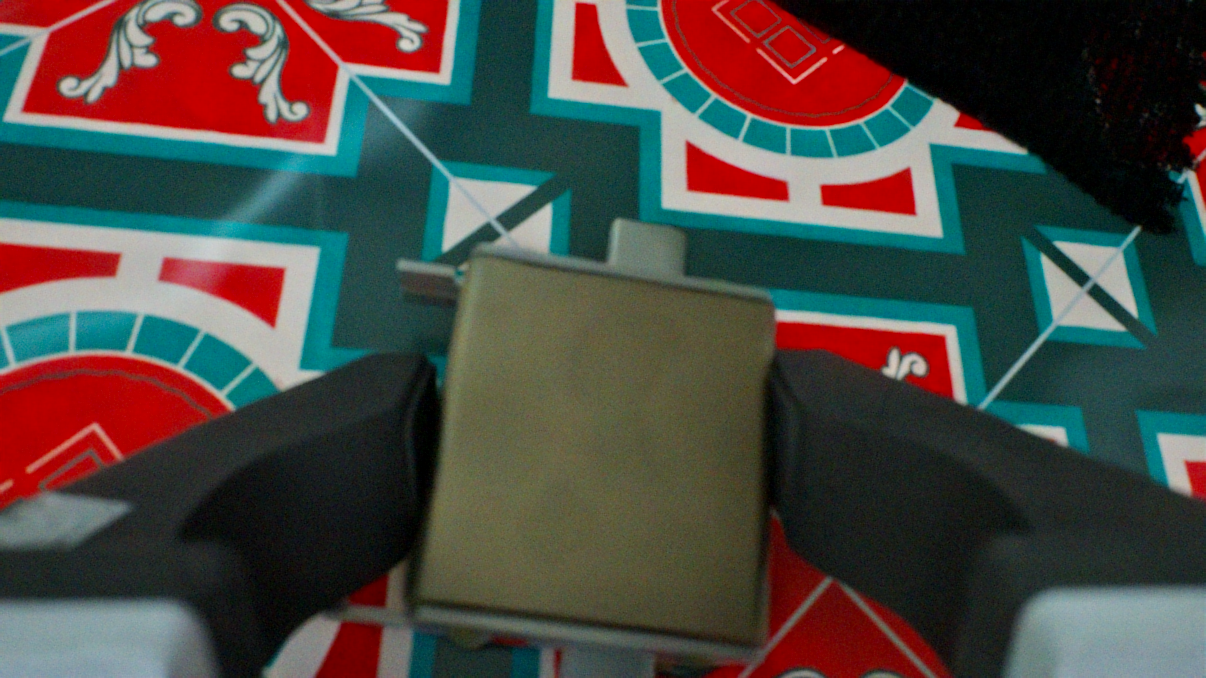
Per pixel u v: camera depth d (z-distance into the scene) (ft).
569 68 0.534
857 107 0.558
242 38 0.505
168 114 0.478
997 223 0.538
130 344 0.425
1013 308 0.515
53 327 0.422
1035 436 0.289
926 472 0.286
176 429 0.412
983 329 0.506
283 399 0.325
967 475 0.269
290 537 0.294
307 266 0.456
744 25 0.570
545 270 0.368
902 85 0.571
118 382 0.417
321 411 0.313
